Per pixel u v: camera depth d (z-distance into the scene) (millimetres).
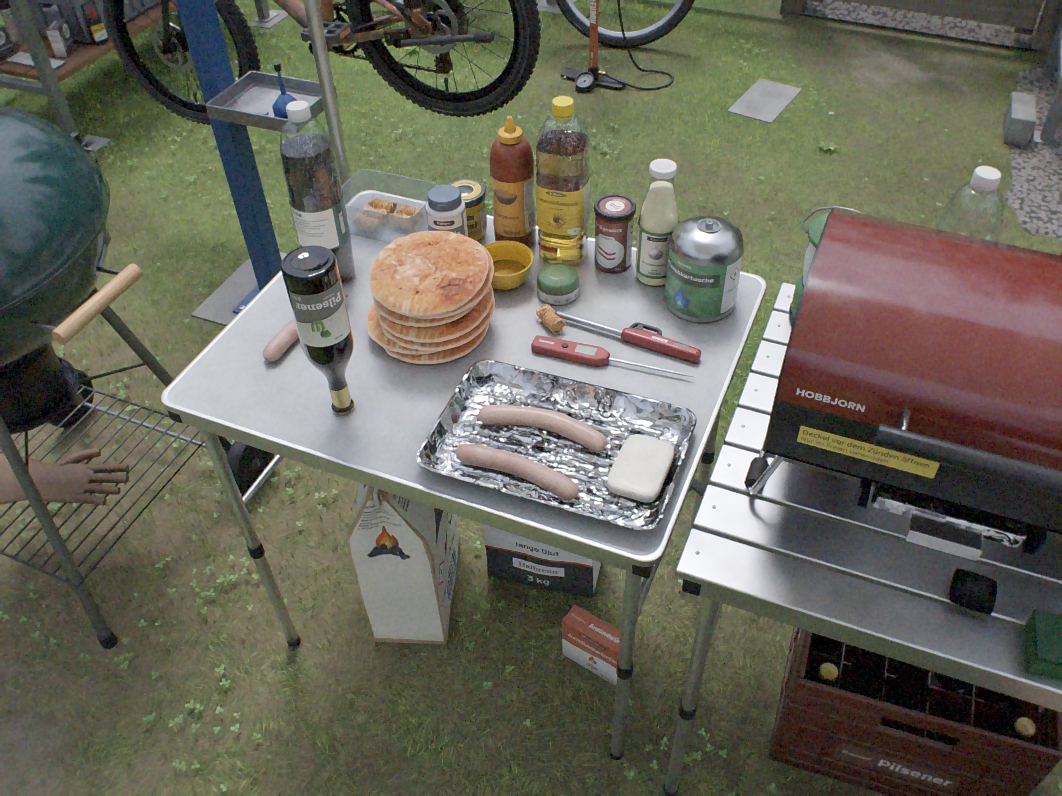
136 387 2361
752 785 1598
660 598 1875
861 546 1108
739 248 1336
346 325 1176
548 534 1143
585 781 1614
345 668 1783
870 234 1040
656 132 3193
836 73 3480
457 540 1930
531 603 1876
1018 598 1048
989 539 1034
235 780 1630
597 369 1341
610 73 3521
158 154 3199
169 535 2022
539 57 3629
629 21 3859
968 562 1086
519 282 1452
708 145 3123
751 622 1828
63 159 1460
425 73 3568
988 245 1044
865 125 3182
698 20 3850
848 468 1032
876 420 969
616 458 1193
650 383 1317
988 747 1372
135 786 1624
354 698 1738
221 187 3029
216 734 1692
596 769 1628
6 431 1551
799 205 2855
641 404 1264
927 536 1019
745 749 1645
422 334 1309
